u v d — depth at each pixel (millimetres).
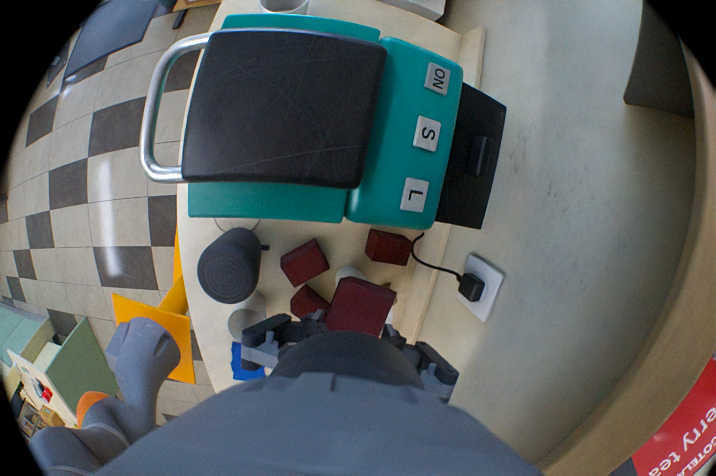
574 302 217
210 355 484
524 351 283
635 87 73
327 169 144
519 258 303
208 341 468
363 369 70
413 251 502
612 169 155
